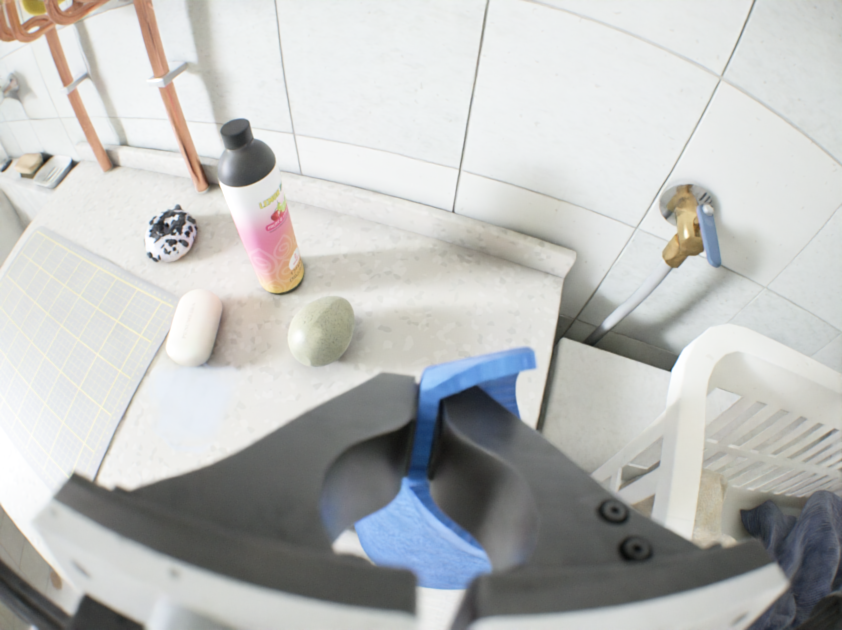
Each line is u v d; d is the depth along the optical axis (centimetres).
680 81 25.2
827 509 26.9
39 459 31.2
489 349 43.4
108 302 42.6
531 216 44.6
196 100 42.6
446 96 35.1
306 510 5.1
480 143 38.6
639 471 39.0
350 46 32.8
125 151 52.3
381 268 47.6
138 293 43.5
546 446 7.6
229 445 36.3
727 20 18.6
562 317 58.3
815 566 23.2
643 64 25.6
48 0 17.1
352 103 38.6
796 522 29.9
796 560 25.6
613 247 43.9
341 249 48.6
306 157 47.2
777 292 37.8
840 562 22.1
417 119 38.3
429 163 42.9
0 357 36.3
